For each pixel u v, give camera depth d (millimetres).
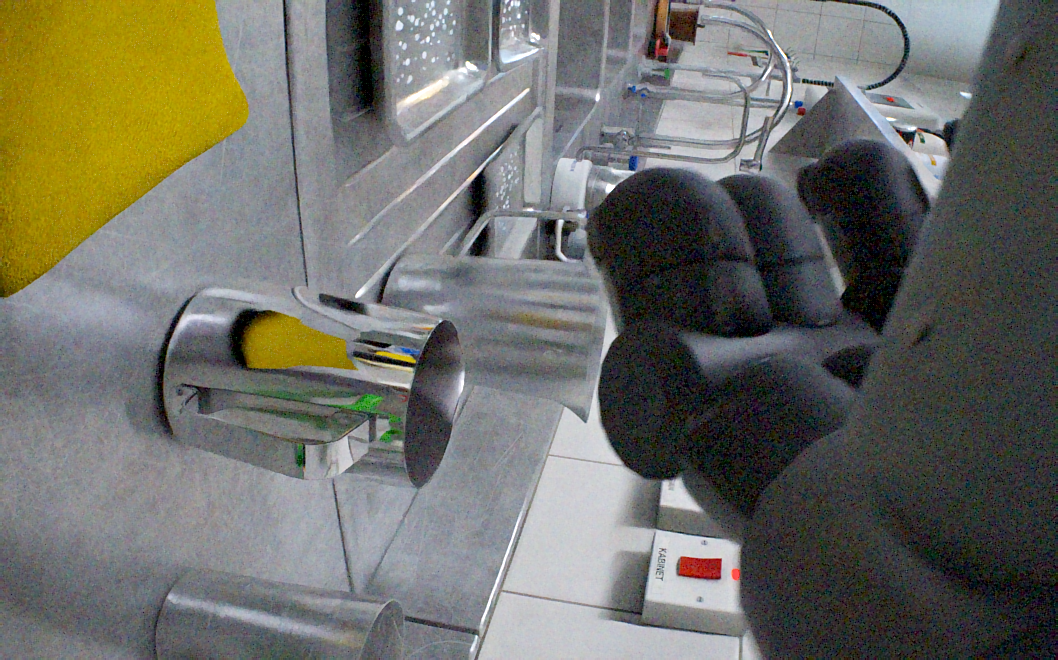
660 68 2824
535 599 649
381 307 334
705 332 112
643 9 2556
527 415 856
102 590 294
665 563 644
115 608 303
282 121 388
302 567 496
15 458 240
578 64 1589
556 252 1179
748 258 120
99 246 270
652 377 113
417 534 688
